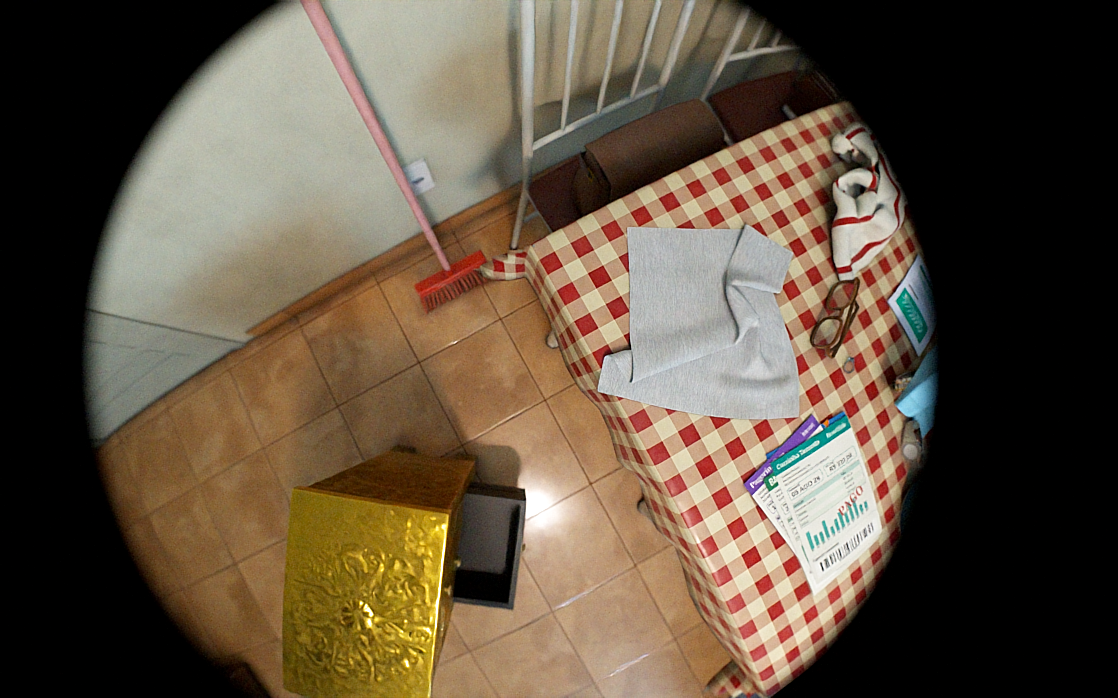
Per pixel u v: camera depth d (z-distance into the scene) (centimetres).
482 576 107.7
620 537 122.0
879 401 49.6
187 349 109.9
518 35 67.9
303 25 46.1
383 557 62.4
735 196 52.5
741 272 50.6
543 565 121.4
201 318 99.9
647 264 51.5
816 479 48.4
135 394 112.8
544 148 112.8
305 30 47.1
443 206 115.8
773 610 47.2
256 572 121.5
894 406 49.5
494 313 129.0
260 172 67.8
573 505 123.1
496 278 65.6
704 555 48.2
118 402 109.4
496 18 61.8
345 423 126.0
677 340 49.6
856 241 51.5
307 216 87.6
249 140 59.9
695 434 49.5
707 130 63.4
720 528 48.4
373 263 124.6
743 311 48.2
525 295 129.5
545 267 51.8
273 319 122.7
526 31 48.7
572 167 83.0
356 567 62.2
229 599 120.5
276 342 128.7
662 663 117.8
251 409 126.7
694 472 49.1
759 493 48.4
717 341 49.4
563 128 73.8
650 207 52.4
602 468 124.1
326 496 63.4
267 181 70.9
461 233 131.6
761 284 50.0
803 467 48.6
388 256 125.5
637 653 118.3
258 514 123.4
